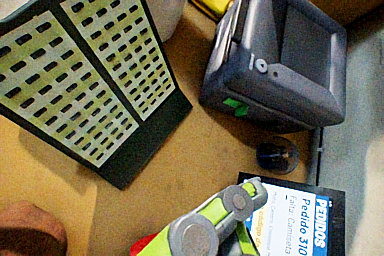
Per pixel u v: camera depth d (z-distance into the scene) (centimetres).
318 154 45.1
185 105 34.7
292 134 45.7
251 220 32.1
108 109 24.1
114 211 28.8
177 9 29.3
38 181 26.0
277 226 29.5
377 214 32.1
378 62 40.9
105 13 19.7
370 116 38.5
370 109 39.0
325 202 27.0
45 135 19.4
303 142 46.6
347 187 37.6
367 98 40.3
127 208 29.5
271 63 25.7
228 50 30.7
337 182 39.6
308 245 26.5
